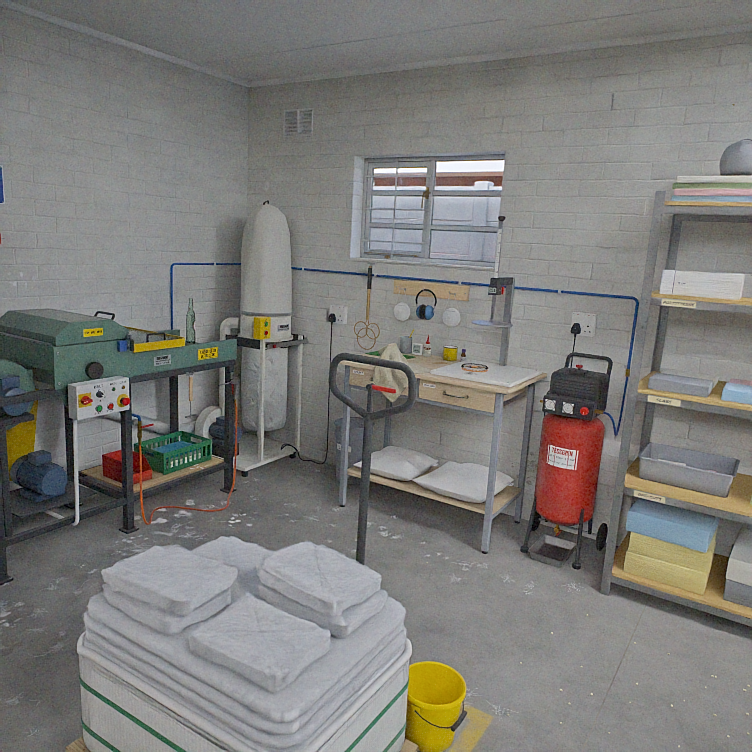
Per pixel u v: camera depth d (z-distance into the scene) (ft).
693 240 10.195
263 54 12.331
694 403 8.798
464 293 12.430
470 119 11.932
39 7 10.388
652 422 10.856
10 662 7.604
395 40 11.066
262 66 13.240
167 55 12.724
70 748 5.838
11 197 10.707
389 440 13.704
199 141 13.788
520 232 11.714
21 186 10.816
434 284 12.758
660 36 9.993
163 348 11.030
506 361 11.952
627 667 8.145
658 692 7.708
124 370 10.445
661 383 9.133
